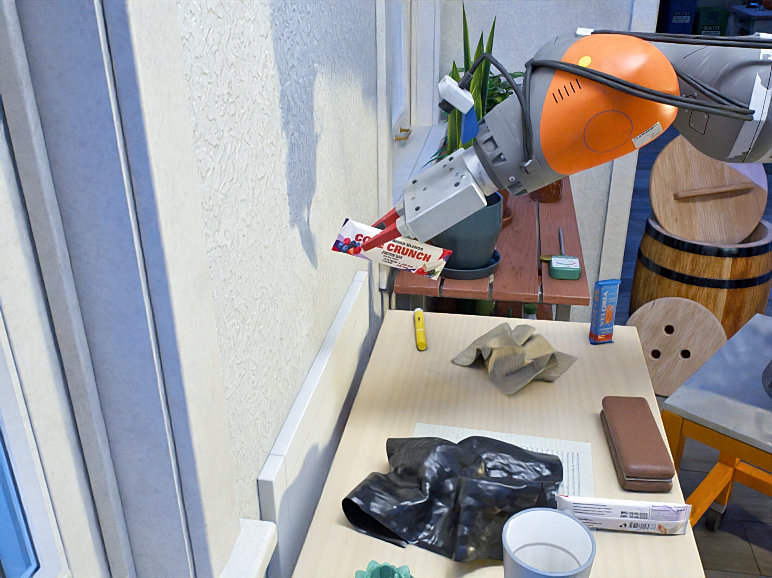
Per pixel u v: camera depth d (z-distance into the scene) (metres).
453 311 2.338
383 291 1.516
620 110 0.739
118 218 0.476
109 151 0.457
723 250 2.267
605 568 0.809
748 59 0.764
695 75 0.805
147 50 0.447
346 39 1.041
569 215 1.758
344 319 1.074
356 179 1.173
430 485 0.861
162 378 0.535
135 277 0.494
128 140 0.458
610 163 2.358
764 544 1.824
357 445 1.005
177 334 0.516
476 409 1.077
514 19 2.223
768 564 1.767
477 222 1.390
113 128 0.450
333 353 1.006
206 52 0.574
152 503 0.582
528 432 1.027
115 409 0.547
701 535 1.852
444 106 0.798
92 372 0.531
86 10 0.421
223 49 0.606
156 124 0.464
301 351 0.910
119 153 0.456
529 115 0.760
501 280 1.442
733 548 1.813
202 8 0.561
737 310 2.339
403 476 0.897
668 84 0.738
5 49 0.427
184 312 0.524
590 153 0.773
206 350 0.568
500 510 0.801
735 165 2.437
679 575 0.799
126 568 0.603
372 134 1.283
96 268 0.496
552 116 0.759
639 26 2.158
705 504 1.665
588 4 2.171
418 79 2.189
